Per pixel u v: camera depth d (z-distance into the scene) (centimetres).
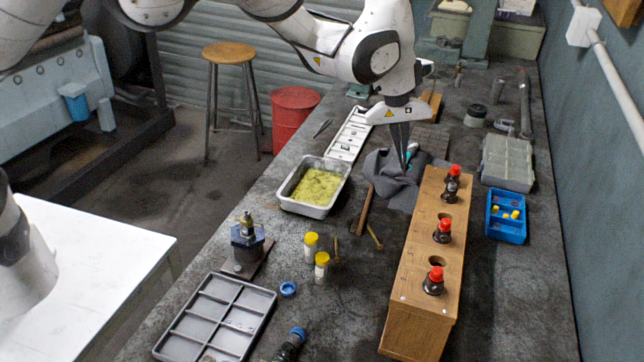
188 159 267.5
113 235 84.9
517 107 142.8
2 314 68.4
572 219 93.5
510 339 72.4
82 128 266.6
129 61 255.0
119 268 78.4
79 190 230.6
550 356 70.2
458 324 74.2
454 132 127.2
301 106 241.3
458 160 115.3
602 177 82.8
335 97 141.3
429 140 118.4
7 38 48.9
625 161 74.6
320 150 115.5
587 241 82.4
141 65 266.7
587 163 92.9
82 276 76.6
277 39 268.8
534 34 177.8
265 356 67.5
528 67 172.1
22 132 208.8
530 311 77.2
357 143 118.6
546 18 187.7
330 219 93.8
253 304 74.7
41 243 74.4
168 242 84.2
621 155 76.8
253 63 282.7
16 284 68.2
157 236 85.4
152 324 71.0
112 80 280.8
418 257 68.1
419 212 76.8
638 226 64.6
